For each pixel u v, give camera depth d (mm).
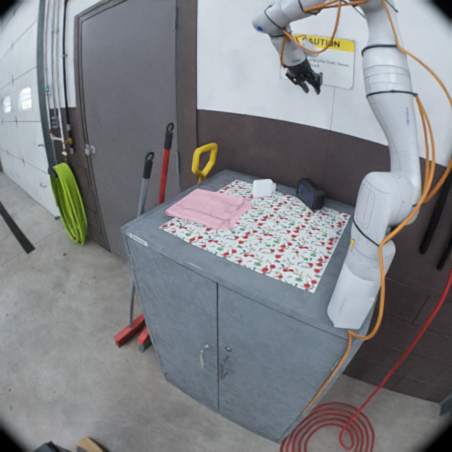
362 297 474
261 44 895
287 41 621
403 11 528
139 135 1511
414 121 347
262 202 995
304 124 965
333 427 1109
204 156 1309
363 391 1282
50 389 1210
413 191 370
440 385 996
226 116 1141
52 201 2802
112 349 1568
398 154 395
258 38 887
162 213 926
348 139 892
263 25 561
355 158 908
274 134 1056
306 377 661
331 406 1233
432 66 574
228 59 1002
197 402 1302
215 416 1228
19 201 3350
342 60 761
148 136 1471
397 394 1202
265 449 1040
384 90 344
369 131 832
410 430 946
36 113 2216
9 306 1719
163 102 1301
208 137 1245
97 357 1496
